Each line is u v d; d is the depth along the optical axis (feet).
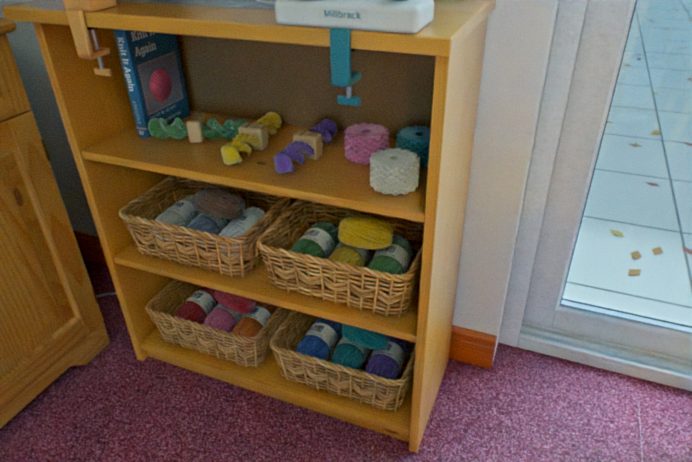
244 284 3.859
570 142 3.959
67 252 4.304
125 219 3.974
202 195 4.047
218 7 2.941
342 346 4.235
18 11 3.074
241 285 3.850
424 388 3.664
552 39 3.471
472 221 4.017
